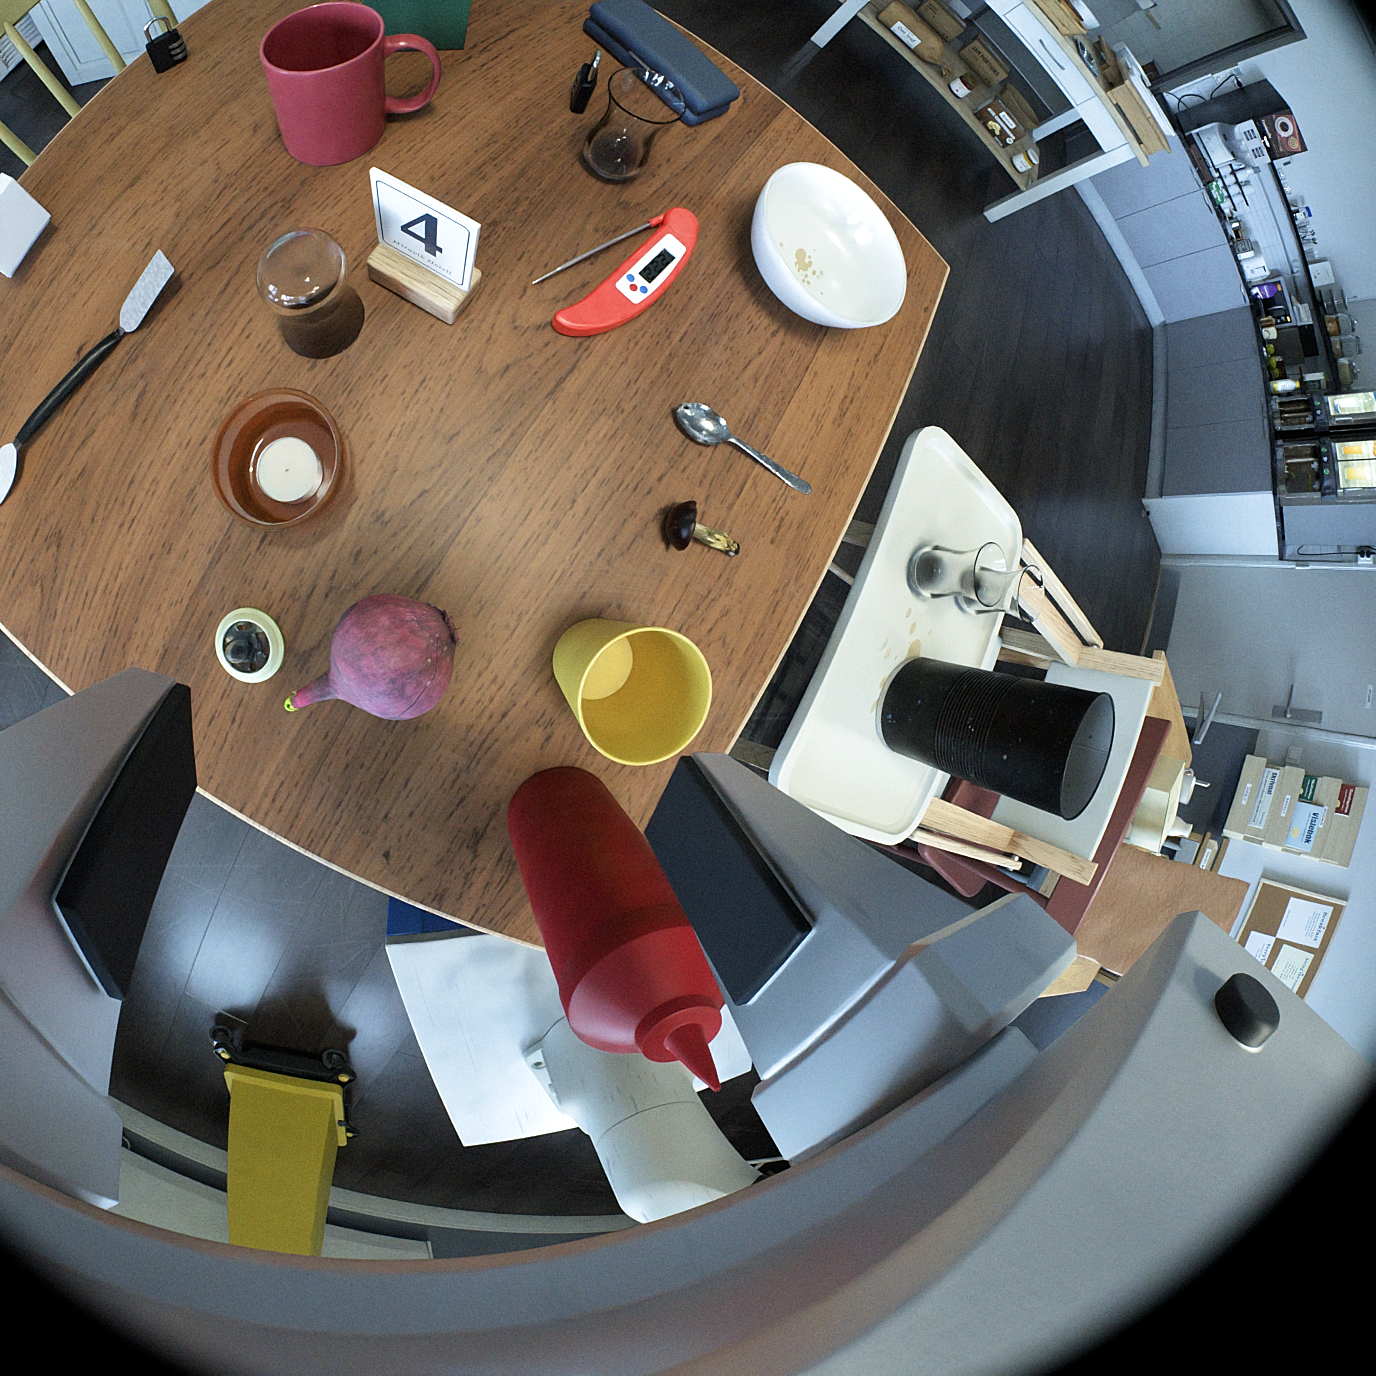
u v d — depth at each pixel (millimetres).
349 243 302
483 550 338
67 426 240
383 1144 931
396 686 256
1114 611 2002
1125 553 2047
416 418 323
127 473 259
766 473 404
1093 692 294
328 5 198
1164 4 1260
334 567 308
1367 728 682
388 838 318
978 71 1366
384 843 317
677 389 379
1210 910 444
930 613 483
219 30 241
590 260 357
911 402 1437
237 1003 844
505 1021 408
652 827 73
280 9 258
